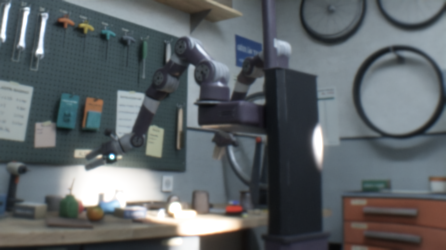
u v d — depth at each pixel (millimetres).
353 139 3056
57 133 2180
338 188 3030
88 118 2263
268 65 1638
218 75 1579
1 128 1995
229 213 2105
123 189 2400
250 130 1614
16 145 2026
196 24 3028
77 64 2347
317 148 1497
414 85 2847
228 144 2120
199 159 2849
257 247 3051
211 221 1906
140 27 2717
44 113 2157
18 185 2012
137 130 1795
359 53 3198
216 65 1591
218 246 2793
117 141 1804
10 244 1290
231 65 3298
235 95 2051
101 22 2519
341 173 3047
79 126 2273
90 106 2302
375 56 2972
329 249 2892
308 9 3605
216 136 2096
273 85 1494
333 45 3364
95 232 1496
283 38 3704
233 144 2035
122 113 2478
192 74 2982
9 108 2042
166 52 2774
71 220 1600
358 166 2973
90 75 2388
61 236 1409
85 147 2270
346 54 3269
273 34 1675
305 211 1386
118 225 1640
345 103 3173
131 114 2520
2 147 1979
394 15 3078
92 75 2397
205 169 2866
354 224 2459
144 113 1794
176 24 2984
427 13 2906
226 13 3040
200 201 2158
